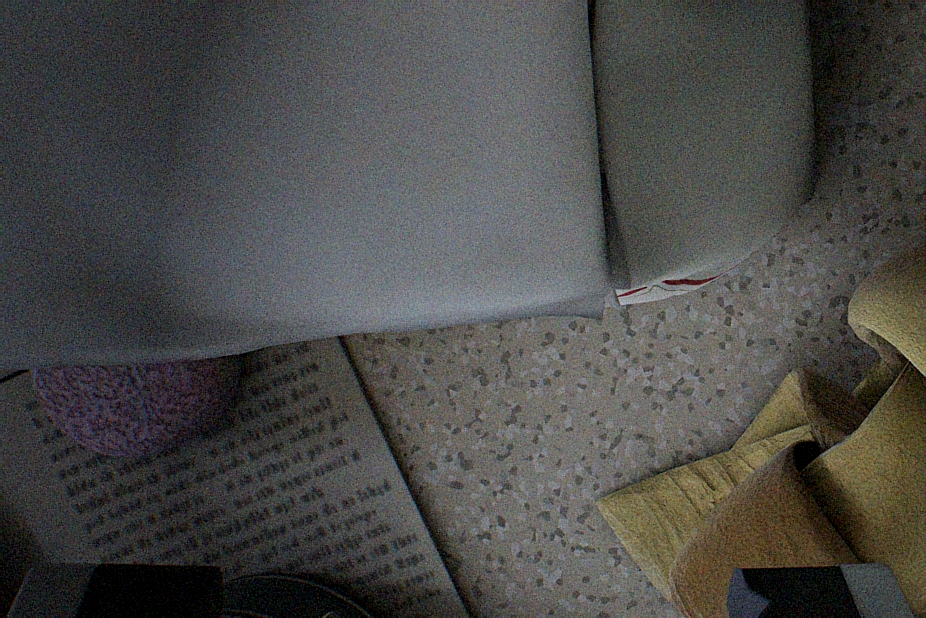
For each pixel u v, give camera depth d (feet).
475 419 1.329
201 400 1.268
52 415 1.279
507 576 1.349
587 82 0.619
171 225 0.641
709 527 1.079
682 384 1.300
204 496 1.366
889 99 1.239
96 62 0.638
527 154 0.621
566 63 0.613
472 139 0.623
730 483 1.289
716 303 1.284
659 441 1.310
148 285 0.658
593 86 0.639
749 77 0.833
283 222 0.636
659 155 0.679
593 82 0.639
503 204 0.626
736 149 0.794
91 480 1.378
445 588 1.349
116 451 1.278
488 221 0.629
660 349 1.297
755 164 0.855
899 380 1.044
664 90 0.685
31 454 1.382
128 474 1.372
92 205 0.648
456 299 0.641
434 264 0.637
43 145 0.648
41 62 0.643
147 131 0.635
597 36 0.635
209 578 0.380
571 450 1.322
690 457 1.309
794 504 1.050
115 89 0.636
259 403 1.345
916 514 1.051
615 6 0.641
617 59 0.650
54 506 1.387
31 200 0.653
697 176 0.724
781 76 0.968
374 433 1.335
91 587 0.367
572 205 0.630
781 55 0.972
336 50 0.619
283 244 0.642
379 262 0.640
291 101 0.625
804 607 0.409
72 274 0.660
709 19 0.745
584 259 0.636
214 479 1.362
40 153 0.649
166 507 1.373
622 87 0.654
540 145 0.620
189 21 0.631
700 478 1.295
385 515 1.346
